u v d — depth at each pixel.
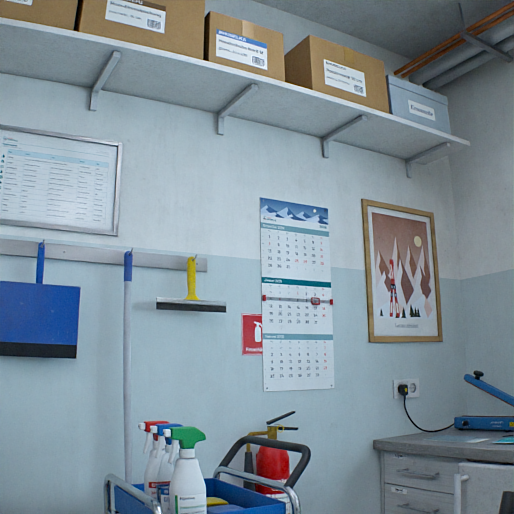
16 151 1.677
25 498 1.506
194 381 1.863
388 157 2.535
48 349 1.585
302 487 2.000
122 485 1.307
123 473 1.679
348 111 2.090
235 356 1.959
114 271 1.789
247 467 1.811
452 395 2.489
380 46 2.659
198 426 1.840
